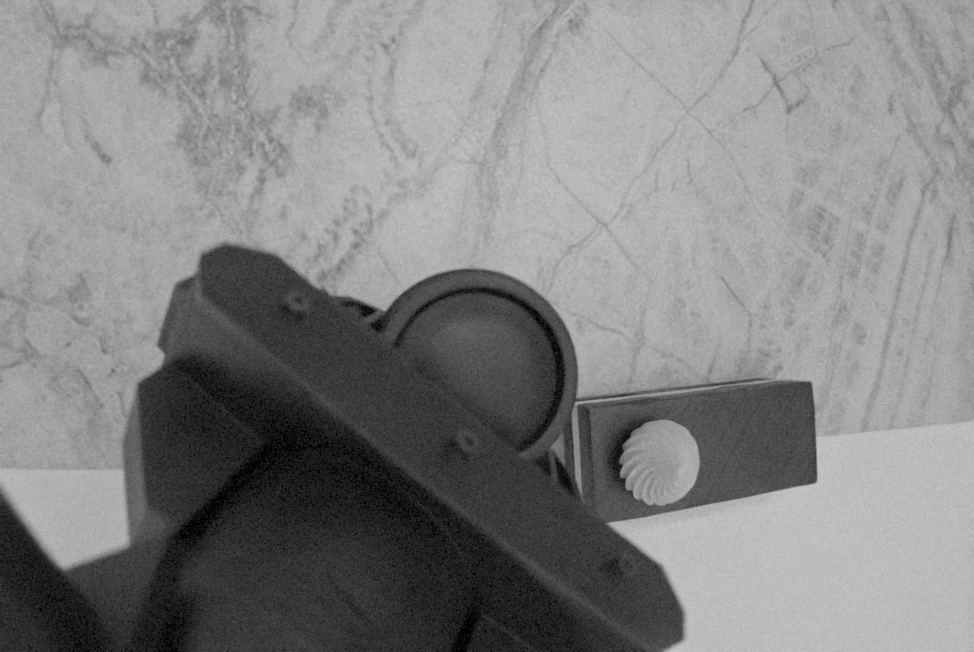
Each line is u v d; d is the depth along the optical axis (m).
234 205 0.246
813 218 0.294
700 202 0.282
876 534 0.297
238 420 0.105
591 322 0.270
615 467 0.226
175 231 0.241
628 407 0.228
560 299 0.268
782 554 0.286
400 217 0.258
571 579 0.086
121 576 0.060
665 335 0.276
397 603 0.083
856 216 0.299
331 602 0.076
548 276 0.268
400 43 0.261
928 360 0.304
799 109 0.296
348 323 0.097
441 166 0.262
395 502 0.096
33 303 0.229
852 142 0.301
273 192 0.249
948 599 0.305
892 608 0.297
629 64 0.279
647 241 0.276
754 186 0.288
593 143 0.274
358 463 0.099
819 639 0.288
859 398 0.294
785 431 0.240
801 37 0.299
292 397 0.097
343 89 0.256
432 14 0.264
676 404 0.232
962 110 0.318
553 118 0.271
